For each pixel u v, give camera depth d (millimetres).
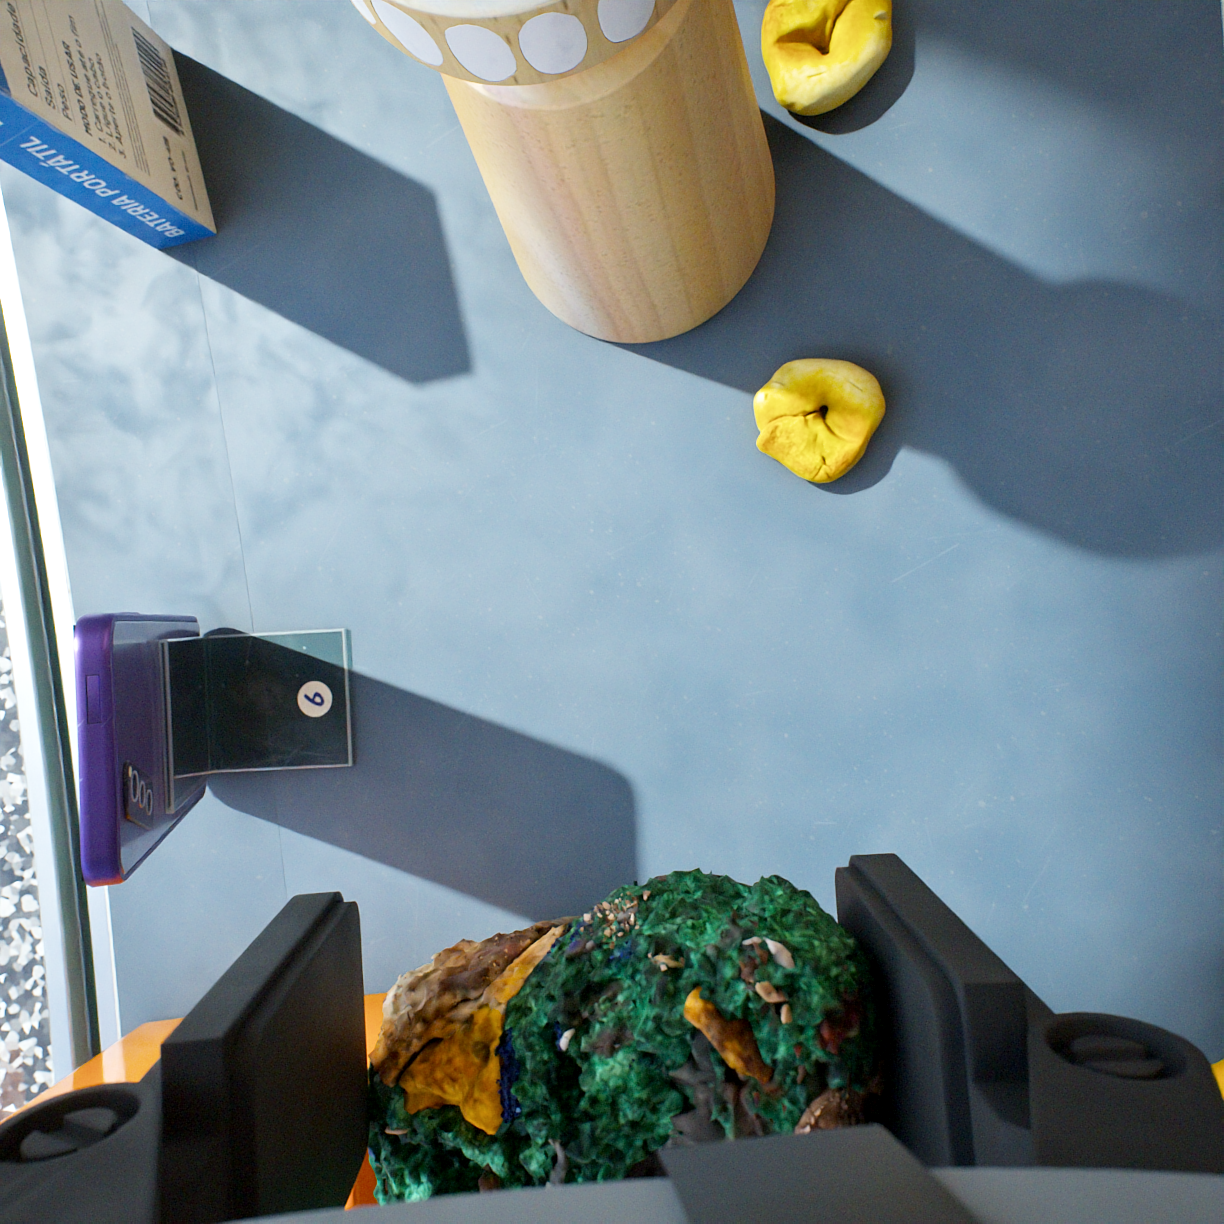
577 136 283
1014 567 413
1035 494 412
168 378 470
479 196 447
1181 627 404
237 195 464
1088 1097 78
